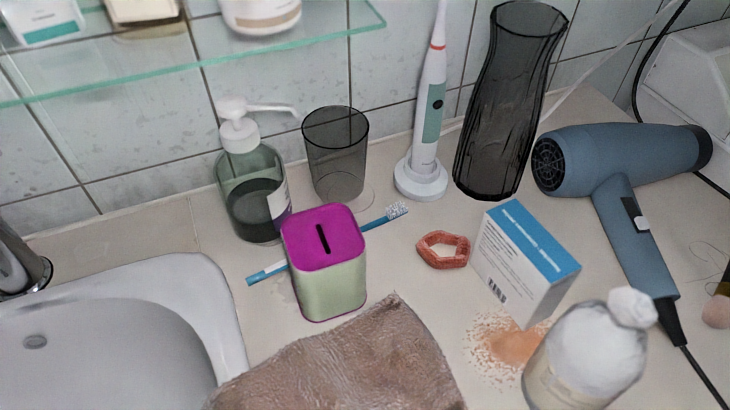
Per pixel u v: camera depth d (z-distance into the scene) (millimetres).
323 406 368
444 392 386
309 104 518
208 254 487
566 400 333
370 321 432
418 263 480
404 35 502
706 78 581
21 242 437
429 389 391
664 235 503
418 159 512
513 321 437
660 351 418
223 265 478
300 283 387
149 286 449
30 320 437
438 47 414
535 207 529
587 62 652
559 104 632
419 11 487
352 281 403
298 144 554
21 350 456
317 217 413
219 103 390
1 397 473
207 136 497
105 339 484
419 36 510
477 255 456
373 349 413
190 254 476
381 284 464
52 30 317
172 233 506
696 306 447
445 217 520
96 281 452
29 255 445
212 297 441
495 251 422
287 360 397
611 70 686
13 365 462
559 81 658
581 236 502
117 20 315
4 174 440
